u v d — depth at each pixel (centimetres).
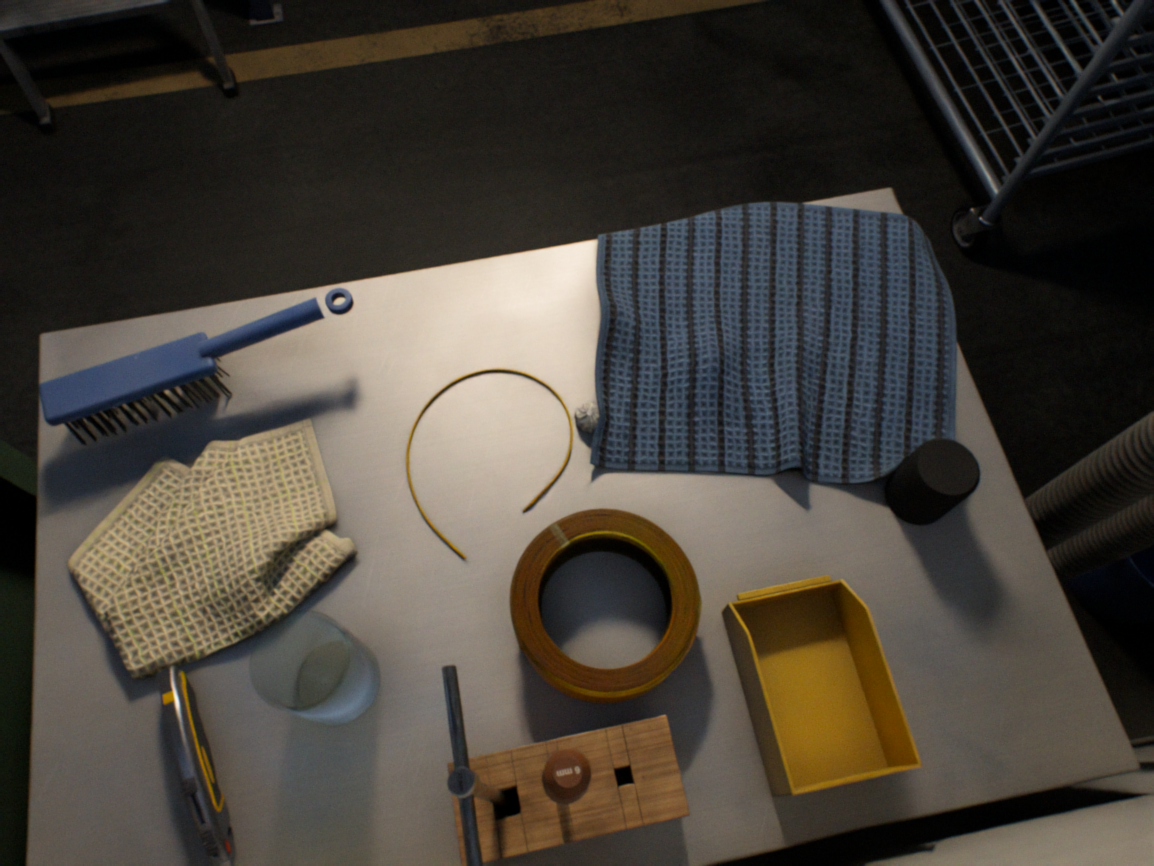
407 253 200.1
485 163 209.6
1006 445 182.8
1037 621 81.2
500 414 88.9
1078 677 79.3
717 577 82.6
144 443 87.6
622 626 80.9
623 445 87.4
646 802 68.7
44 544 83.8
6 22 195.8
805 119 214.7
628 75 219.8
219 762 76.5
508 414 88.9
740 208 98.4
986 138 185.5
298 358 91.2
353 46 222.9
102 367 84.0
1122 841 56.4
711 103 216.5
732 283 94.4
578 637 80.5
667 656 74.5
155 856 73.8
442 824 74.7
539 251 96.1
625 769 75.4
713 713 78.1
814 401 89.0
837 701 78.1
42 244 200.7
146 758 76.7
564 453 87.3
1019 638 80.6
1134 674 165.7
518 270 95.2
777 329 92.0
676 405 88.9
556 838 67.7
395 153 210.6
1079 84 154.6
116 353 91.3
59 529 84.3
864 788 75.8
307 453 87.0
